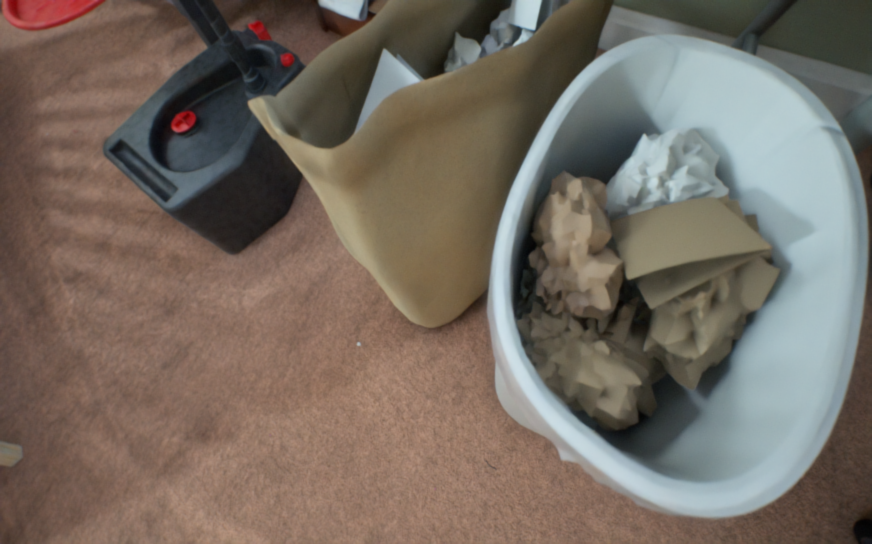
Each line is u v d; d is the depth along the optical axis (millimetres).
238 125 706
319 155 202
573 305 233
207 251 768
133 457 623
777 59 723
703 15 741
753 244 188
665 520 521
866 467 526
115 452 629
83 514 597
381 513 555
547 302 247
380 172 240
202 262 758
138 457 622
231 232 706
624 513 528
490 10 434
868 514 506
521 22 351
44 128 953
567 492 543
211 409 641
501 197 357
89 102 977
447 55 397
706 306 211
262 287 723
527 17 340
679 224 221
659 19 783
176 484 600
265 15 1058
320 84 281
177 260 766
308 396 633
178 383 664
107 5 1139
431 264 380
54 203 854
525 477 555
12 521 603
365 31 279
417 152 257
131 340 705
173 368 676
